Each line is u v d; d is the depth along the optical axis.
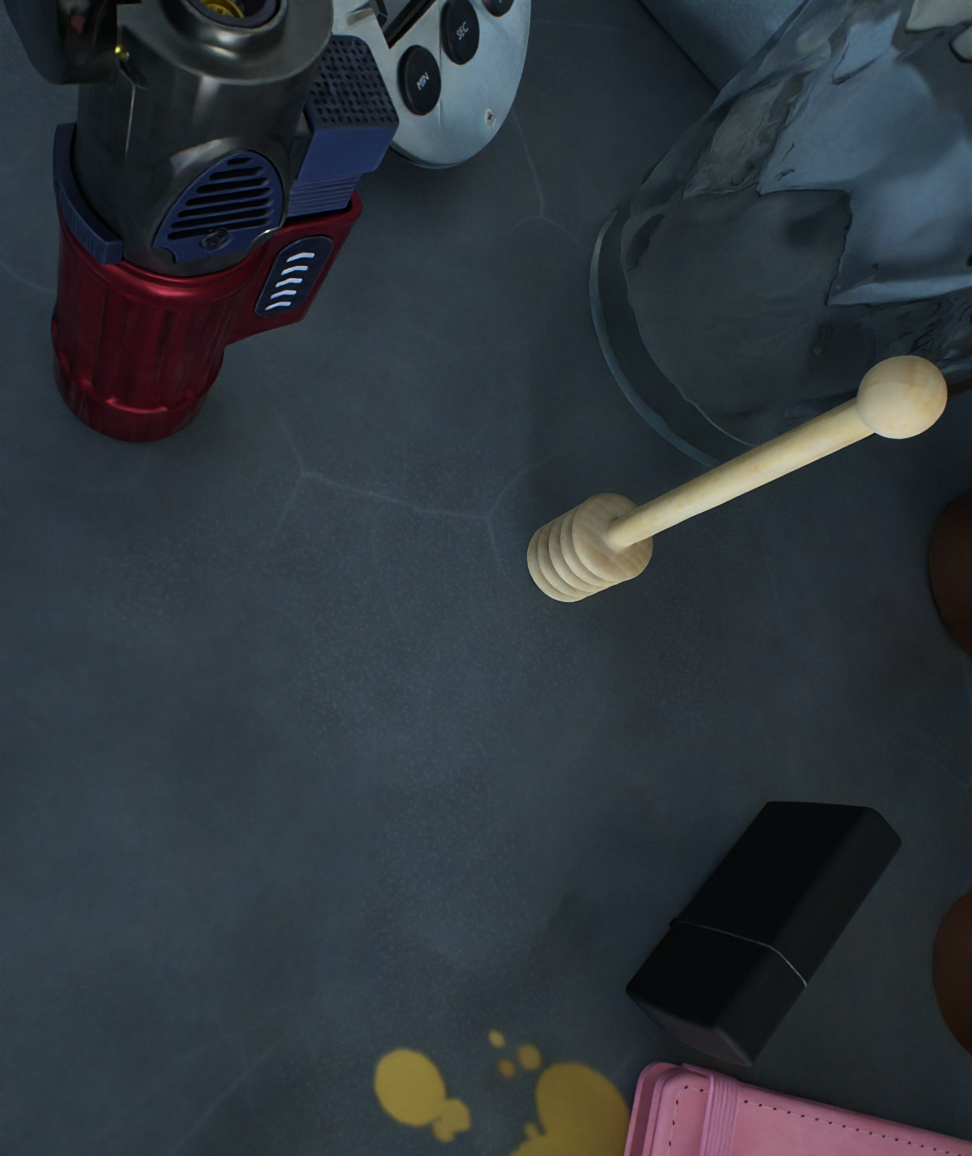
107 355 0.170
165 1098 0.181
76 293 0.159
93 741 0.189
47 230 0.207
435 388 0.237
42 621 0.190
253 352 0.220
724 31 0.284
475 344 0.244
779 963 0.193
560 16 0.280
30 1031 0.175
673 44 0.296
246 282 0.155
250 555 0.209
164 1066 0.182
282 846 0.199
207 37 0.106
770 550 0.268
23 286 0.203
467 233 0.251
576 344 0.257
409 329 0.237
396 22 0.212
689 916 0.223
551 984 0.215
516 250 0.256
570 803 0.227
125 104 0.115
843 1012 0.244
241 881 0.194
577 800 0.228
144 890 0.187
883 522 0.287
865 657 0.273
